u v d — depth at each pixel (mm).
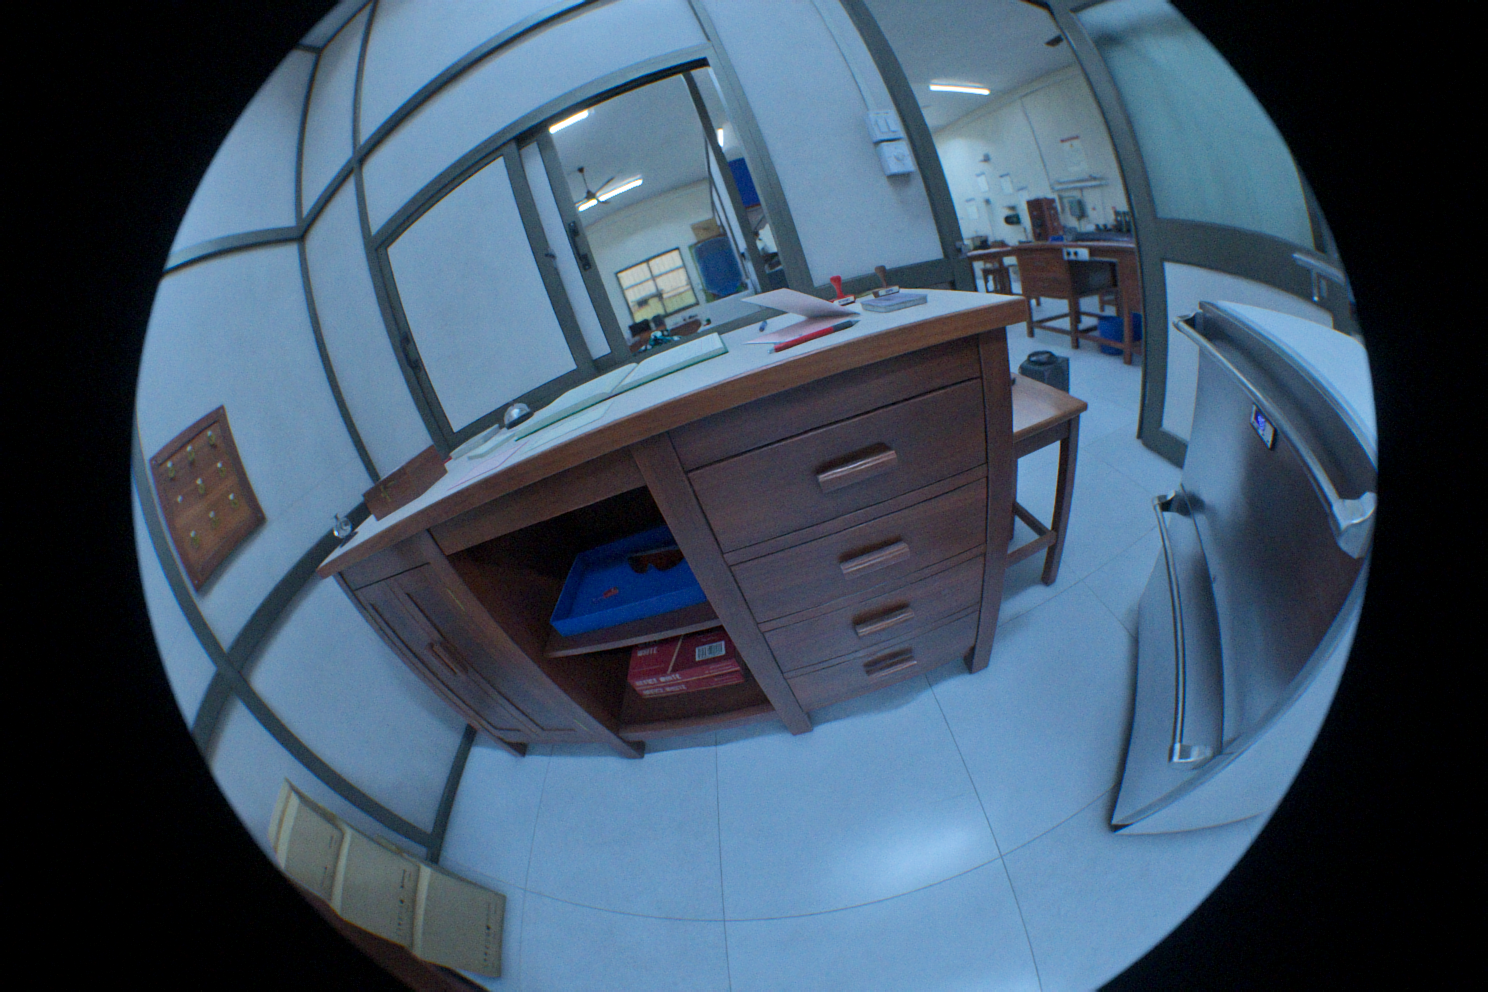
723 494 528
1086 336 2184
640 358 937
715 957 323
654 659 922
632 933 381
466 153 611
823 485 504
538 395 954
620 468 504
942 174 762
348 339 781
